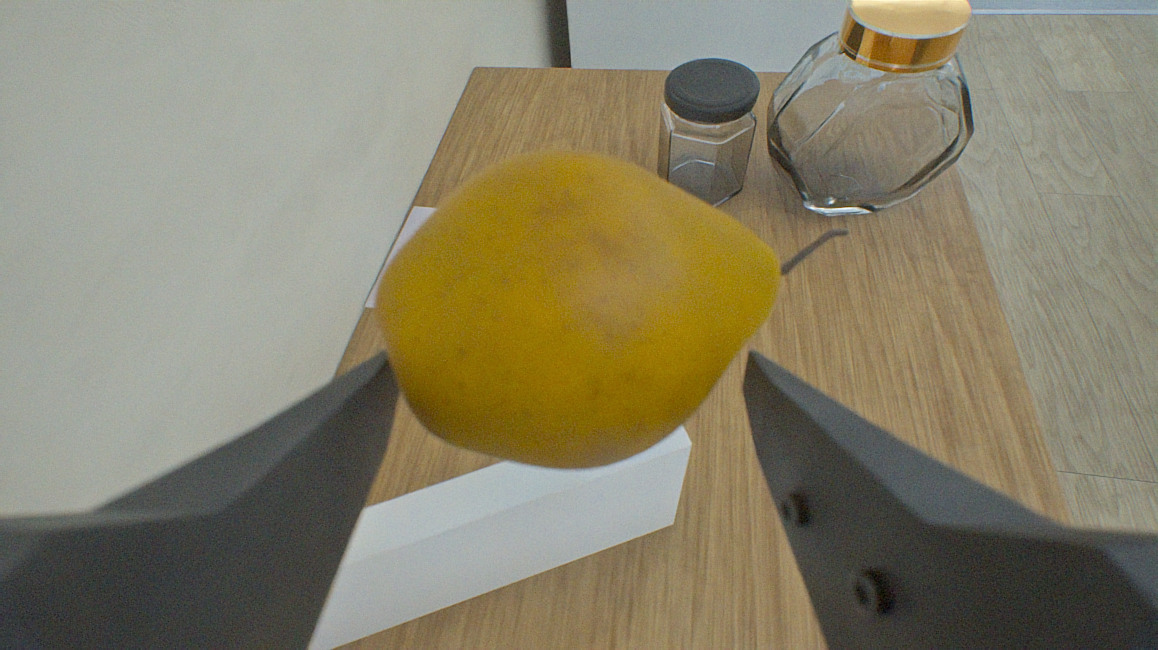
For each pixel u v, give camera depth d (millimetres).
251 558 80
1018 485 293
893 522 77
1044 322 1259
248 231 283
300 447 89
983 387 325
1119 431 1107
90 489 215
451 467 324
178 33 234
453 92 522
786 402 104
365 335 383
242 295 283
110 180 211
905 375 334
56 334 197
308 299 336
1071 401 1150
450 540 213
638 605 275
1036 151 1567
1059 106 1667
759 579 278
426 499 212
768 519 293
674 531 294
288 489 87
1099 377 1174
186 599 68
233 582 76
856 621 87
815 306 367
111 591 58
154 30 224
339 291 367
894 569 78
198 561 70
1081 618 52
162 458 245
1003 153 1573
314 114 326
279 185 302
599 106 509
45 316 193
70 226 199
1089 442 1100
